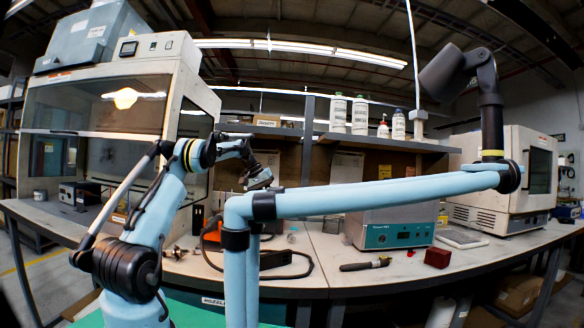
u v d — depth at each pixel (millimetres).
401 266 608
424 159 1348
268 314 510
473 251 672
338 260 666
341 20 3426
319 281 519
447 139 5980
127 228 232
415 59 1398
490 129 188
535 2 1363
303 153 1275
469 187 159
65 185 685
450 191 158
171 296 486
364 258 685
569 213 873
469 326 937
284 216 153
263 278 499
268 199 150
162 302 216
